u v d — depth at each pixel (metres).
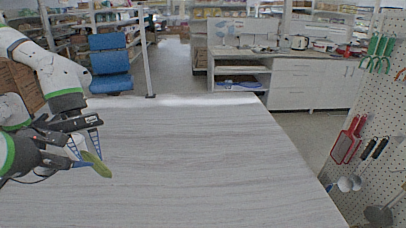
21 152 0.333
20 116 0.877
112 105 1.324
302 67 2.351
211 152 0.908
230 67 2.459
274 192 0.697
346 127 0.944
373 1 7.202
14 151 0.318
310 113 2.763
